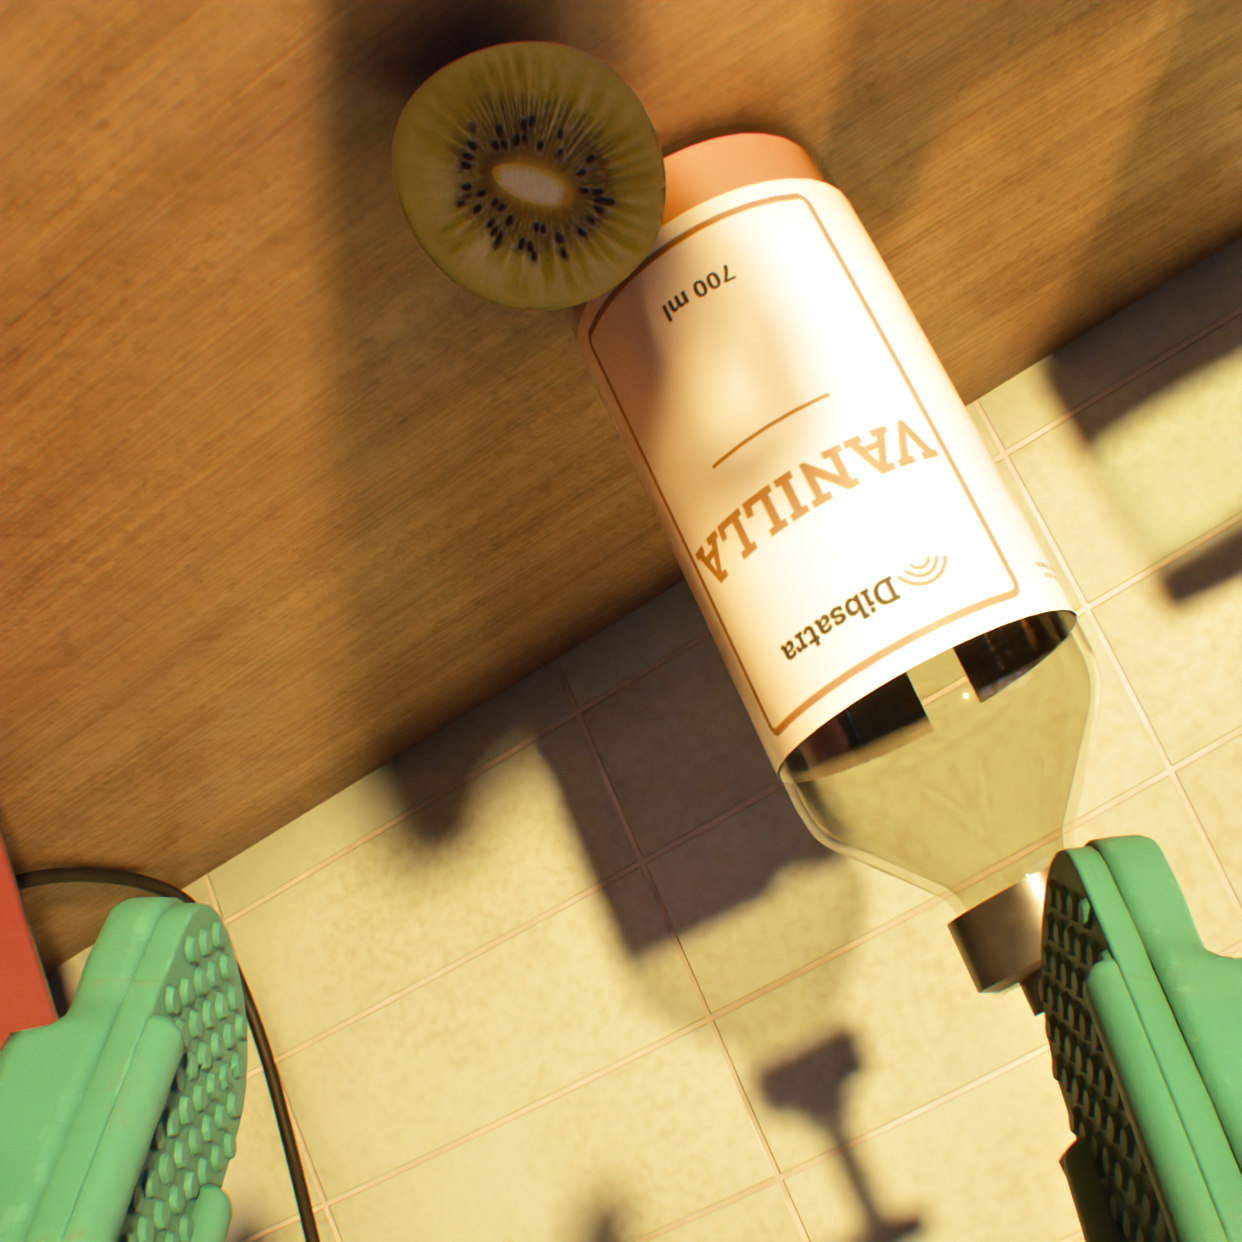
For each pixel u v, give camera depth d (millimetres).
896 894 572
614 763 624
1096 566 559
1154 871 150
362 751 639
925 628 310
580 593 587
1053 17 369
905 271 463
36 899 626
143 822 600
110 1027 141
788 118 364
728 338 334
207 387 360
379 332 372
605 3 300
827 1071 572
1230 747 531
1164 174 477
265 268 329
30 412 335
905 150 399
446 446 438
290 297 343
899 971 567
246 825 659
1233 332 549
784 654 324
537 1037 621
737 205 341
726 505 332
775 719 331
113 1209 122
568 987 619
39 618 420
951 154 411
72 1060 136
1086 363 570
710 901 600
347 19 273
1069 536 564
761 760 600
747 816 599
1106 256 516
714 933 598
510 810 639
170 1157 143
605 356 359
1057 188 455
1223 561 540
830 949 579
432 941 645
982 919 317
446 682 609
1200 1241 108
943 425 331
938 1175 550
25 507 368
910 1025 563
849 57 351
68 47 248
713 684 612
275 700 549
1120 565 555
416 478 448
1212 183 498
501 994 630
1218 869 527
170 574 432
